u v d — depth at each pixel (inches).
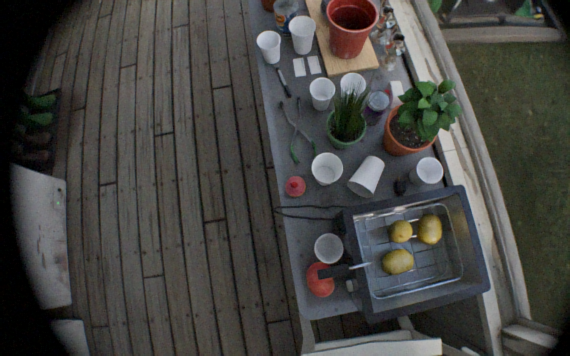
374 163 30.86
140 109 67.14
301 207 32.17
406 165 33.60
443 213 28.38
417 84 23.13
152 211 61.03
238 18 73.83
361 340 39.81
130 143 64.95
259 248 59.28
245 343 54.60
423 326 49.36
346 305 29.78
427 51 35.53
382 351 31.66
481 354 30.13
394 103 33.68
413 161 33.73
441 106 23.03
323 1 35.18
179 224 60.39
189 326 55.24
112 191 62.01
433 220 27.25
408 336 39.87
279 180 33.09
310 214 32.14
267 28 38.38
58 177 62.81
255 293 57.07
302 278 30.45
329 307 29.73
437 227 26.98
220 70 69.71
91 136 65.44
